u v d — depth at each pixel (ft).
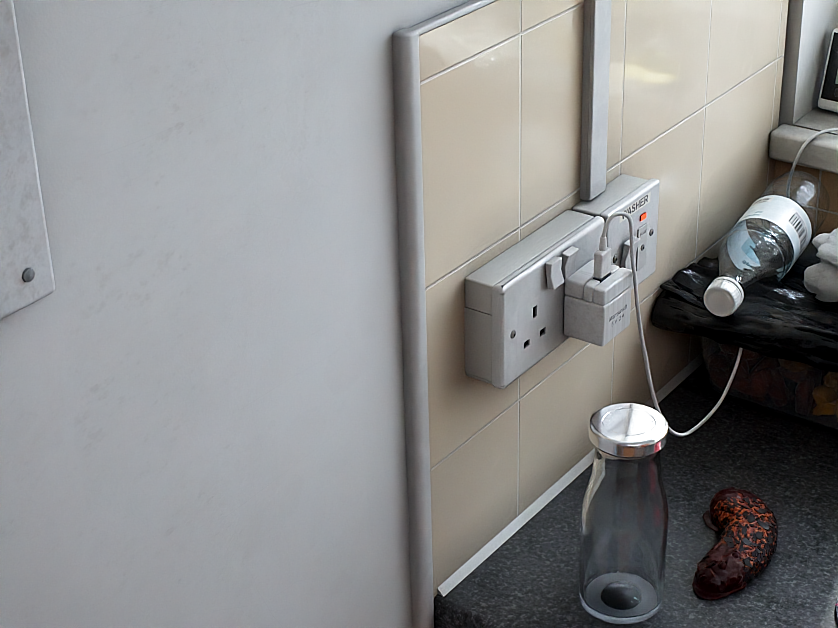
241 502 3.269
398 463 3.741
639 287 4.524
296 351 3.286
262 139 3.014
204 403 3.082
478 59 3.511
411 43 3.261
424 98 3.378
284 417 3.314
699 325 4.538
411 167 3.390
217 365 3.084
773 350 4.428
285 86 3.027
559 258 3.792
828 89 5.091
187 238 2.913
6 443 2.671
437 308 3.649
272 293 3.167
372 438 3.618
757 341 4.453
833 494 4.360
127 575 3.028
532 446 4.235
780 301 4.616
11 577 2.766
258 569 3.383
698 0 4.346
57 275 2.665
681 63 4.362
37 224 2.544
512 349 3.757
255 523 3.329
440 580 4.012
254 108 2.970
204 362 3.049
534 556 4.148
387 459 3.696
